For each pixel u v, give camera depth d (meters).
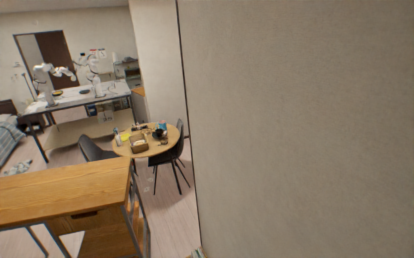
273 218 0.622
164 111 3.400
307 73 0.394
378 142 0.307
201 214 1.431
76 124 4.089
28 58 5.345
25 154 3.595
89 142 2.410
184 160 3.189
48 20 3.914
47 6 3.390
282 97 0.471
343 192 0.382
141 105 3.929
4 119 3.834
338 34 0.322
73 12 4.044
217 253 1.305
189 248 1.918
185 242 1.975
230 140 0.760
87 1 3.303
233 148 0.753
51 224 1.171
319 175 0.426
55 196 1.274
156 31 2.875
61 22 4.019
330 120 0.373
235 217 0.891
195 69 0.898
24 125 4.263
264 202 0.648
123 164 1.548
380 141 0.304
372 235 0.348
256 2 0.469
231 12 0.565
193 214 2.270
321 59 0.360
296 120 0.449
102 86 4.002
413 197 0.280
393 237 0.316
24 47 5.219
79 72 4.501
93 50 4.460
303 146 0.448
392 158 0.294
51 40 5.388
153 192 2.608
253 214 0.734
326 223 0.437
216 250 1.309
